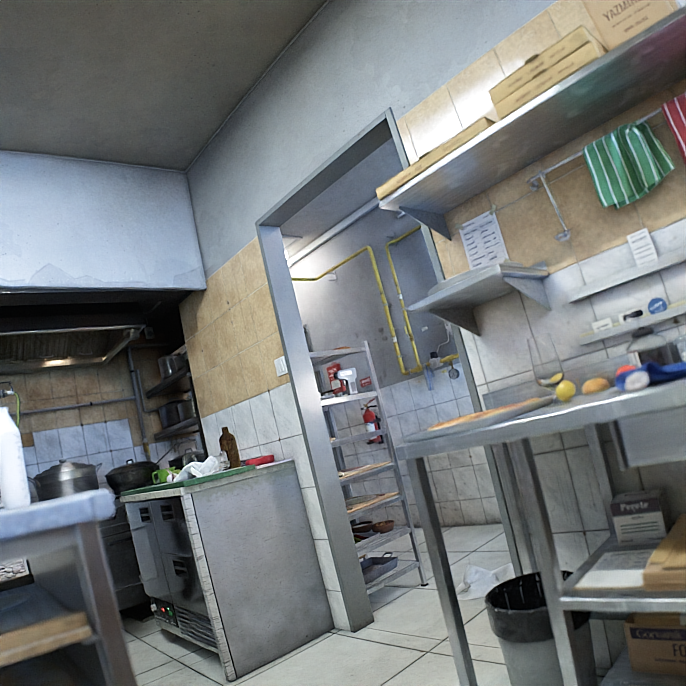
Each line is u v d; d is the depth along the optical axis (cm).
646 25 101.7
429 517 128.9
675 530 108.2
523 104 117.9
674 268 121.0
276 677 196.3
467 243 168.9
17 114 222.1
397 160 373.1
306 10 211.0
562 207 142.8
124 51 206.5
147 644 267.4
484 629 195.7
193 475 233.1
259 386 270.8
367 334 455.3
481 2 153.6
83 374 427.1
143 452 443.3
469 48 159.6
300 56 225.5
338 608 236.5
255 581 220.3
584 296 137.7
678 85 113.7
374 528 276.5
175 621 245.0
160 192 302.5
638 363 118.2
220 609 206.2
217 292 296.9
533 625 115.0
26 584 128.6
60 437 400.3
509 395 158.9
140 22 193.2
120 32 195.2
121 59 210.6
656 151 116.7
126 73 220.3
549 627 113.8
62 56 197.4
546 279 149.0
